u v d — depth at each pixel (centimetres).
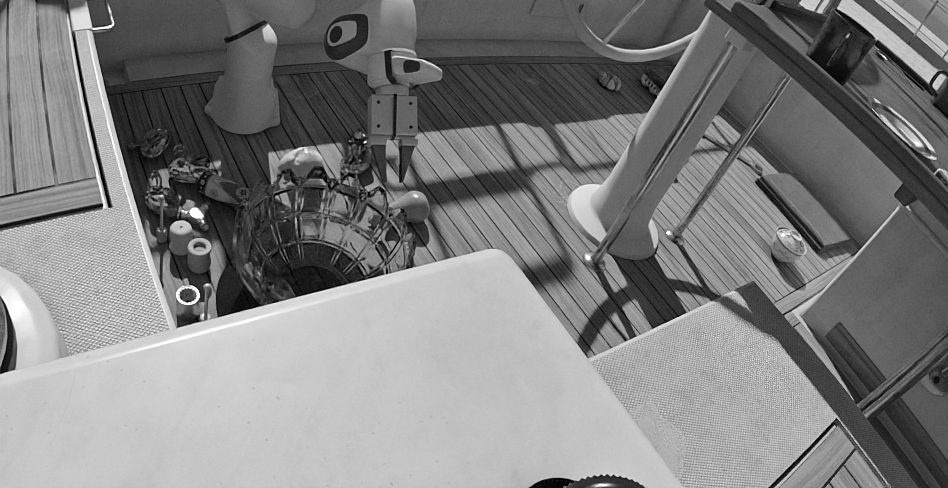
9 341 39.9
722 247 176.8
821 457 71.2
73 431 22.2
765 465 67.3
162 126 134.0
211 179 121.7
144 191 119.8
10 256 52.6
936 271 133.4
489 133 174.3
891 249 142.9
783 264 183.5
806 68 79.5
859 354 155.0
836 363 160.5
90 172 63.2
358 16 108.0
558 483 27.7
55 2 82.4
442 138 165.2
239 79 131.8
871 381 153.0
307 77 164.8
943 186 67.4
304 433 26.2
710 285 162.1
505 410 30.5
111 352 25.3
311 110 155.4
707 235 178.1
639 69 245.8
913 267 138.6
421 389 29.7
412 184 148.6
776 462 68.2
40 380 23.0
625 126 205.8
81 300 52.9
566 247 151.9
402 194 145.1
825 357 159.5
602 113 206.3
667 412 68.0
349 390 28.4
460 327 33.1
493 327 33.8
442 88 182.7
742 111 248.8
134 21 139.8
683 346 76.2
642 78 233.2
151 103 138.0
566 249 151.4
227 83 133.7
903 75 115.9
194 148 132.8
